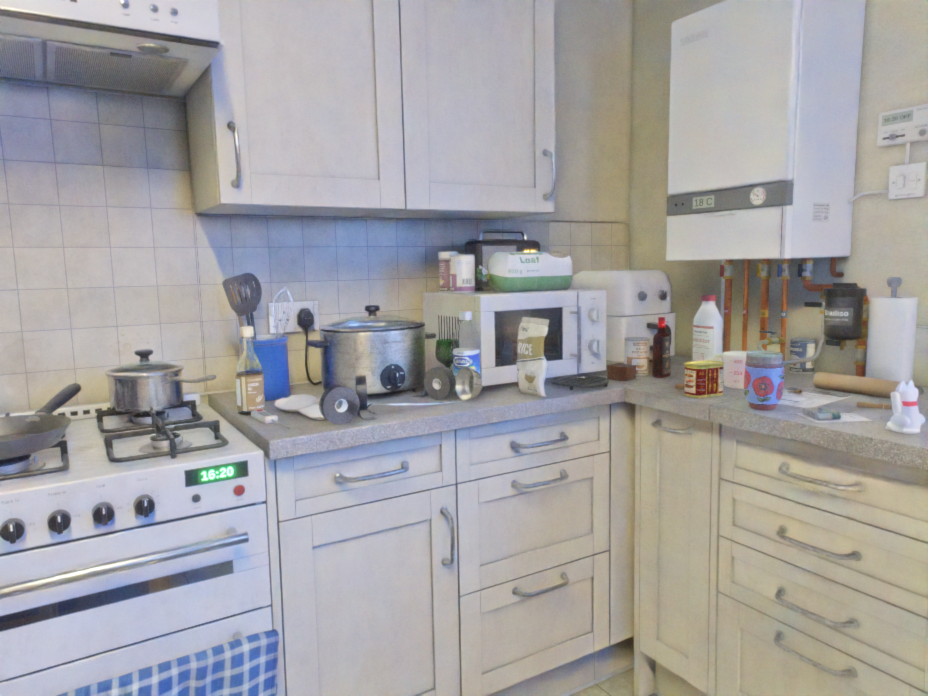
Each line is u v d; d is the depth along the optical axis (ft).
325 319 6.698
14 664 3.894
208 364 6.171
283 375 5.886
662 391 5.896
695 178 6.561
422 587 5.386
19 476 3.963
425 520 5.343
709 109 6.369
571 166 8.127
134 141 5.708
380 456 5.088
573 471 6.059
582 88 8.102
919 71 5.766
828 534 4.753
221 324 6.197
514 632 5.912
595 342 6.588
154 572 4.225
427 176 5.990
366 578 5.124
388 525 5.149
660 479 6.039
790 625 5.036
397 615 5.293
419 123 5.903
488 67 6.236
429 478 5.297
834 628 4.777
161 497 4.222
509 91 6.376
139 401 5.170
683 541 5.872
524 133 6.507
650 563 6.193
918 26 5.752
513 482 5.705
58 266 5.514
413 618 5.370
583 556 6.216
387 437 4.928
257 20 5.169
